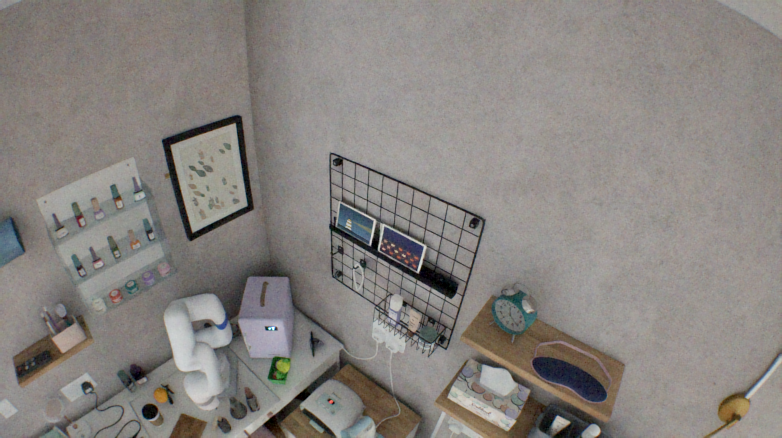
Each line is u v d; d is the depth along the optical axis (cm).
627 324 68.0
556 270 75.6
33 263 79.8
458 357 110.2
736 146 41.1
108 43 77.1
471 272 92.4
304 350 149.2
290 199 134.3
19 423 79.4
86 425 101.3
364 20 80.0
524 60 61.5
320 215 125.7
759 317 44.8
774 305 41.5
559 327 80.8
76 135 80.4
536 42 58.5
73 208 79.1
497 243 83.4
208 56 104.3
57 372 94.3
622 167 57.6
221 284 149.5
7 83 56.8
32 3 52.6
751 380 47.6
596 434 71.7
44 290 85.0
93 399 110.5
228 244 144.5
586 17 50.6
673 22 40.9
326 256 134.5
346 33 85.1
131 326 118.2
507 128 70.0
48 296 86.7
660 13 41.7
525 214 75.4
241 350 145.9
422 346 104.7
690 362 59.3
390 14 75.0
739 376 50.2
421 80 78.0
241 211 139.9
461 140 78.3
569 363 71.8
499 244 83.1
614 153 57.7
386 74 83.3
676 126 48.0
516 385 88.8
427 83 77.4
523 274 82.0
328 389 137.8
